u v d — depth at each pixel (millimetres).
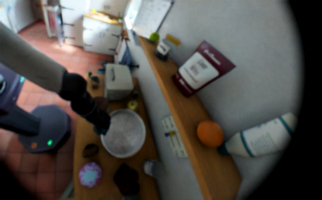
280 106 103
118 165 340
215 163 138
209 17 278
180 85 269
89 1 1472
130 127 500
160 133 460
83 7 1403
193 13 342
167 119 414
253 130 117
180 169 299
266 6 124
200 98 295
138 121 521
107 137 412
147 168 331
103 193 238
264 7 128
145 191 350
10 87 243
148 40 489
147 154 424
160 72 301
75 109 182
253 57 164
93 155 330
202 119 224
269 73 131
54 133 654
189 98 268
